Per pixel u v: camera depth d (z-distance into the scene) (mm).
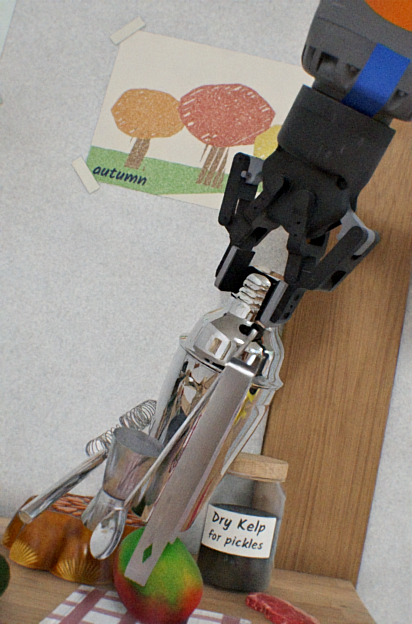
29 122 1000
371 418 947
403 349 965
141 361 972
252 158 587
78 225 988
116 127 995
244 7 1005
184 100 995
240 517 794
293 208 543
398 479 952
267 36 1001
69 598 668
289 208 555
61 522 767
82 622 611
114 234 986
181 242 983
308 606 788
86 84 1002
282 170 560
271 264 977
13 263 986
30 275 984
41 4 1013
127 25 1005
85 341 976
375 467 943
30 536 760
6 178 995
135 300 978
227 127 990
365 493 940
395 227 965
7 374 975
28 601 648
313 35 504
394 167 971
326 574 934
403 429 957
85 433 967
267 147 987
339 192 528
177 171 988
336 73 490
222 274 596
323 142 511
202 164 988
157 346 973
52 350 976
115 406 969
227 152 988
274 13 1003
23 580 705
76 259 984
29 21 1011
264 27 1002
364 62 479
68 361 975
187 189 986
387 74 480
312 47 505
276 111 991
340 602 823
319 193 539
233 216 594
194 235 983
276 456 947
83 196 990
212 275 978
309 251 551
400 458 954
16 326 980
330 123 507
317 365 954
